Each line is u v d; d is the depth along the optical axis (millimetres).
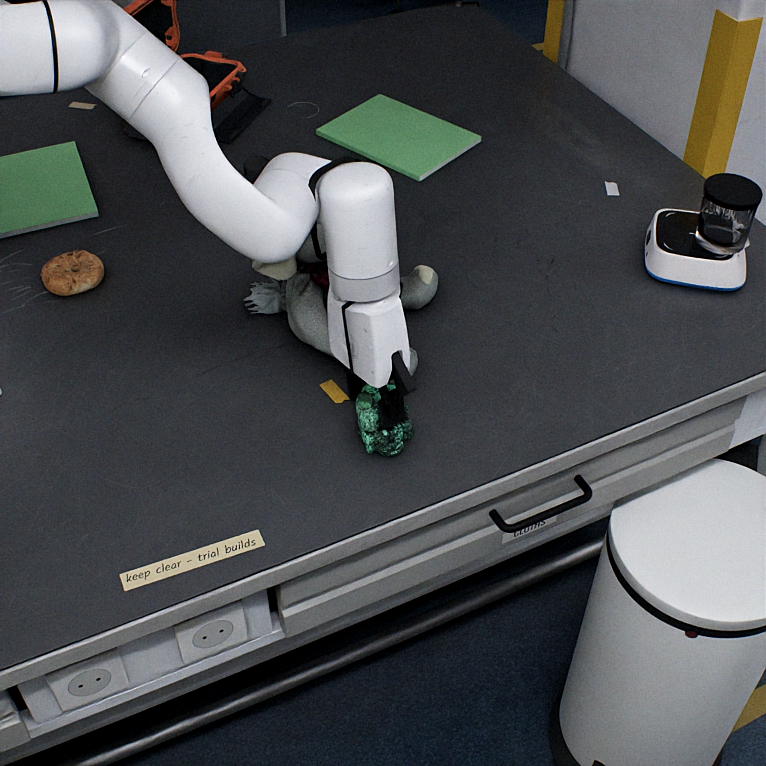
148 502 1189
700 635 1413
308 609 1246
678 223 1529
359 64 1969
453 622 2064
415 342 1395
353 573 1240
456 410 1305
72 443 1252
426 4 4156
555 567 1970
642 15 1789
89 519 1169
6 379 1331
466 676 1976
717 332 1422
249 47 2017
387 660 1999
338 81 1918
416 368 1359
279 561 1133
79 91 1885
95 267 1463
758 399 1481
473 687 1959
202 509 1183
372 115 1808
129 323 1414
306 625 1267
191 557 1134
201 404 1304
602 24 1900
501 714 1919
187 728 1720
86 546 1141
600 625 1581
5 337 1390
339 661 1816
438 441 1266
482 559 1947
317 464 1236
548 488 1326
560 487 1339
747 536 1471
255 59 1980
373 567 1253
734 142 1775
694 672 1479
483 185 1672
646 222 1608
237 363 1360
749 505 1514
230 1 3061
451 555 1320
